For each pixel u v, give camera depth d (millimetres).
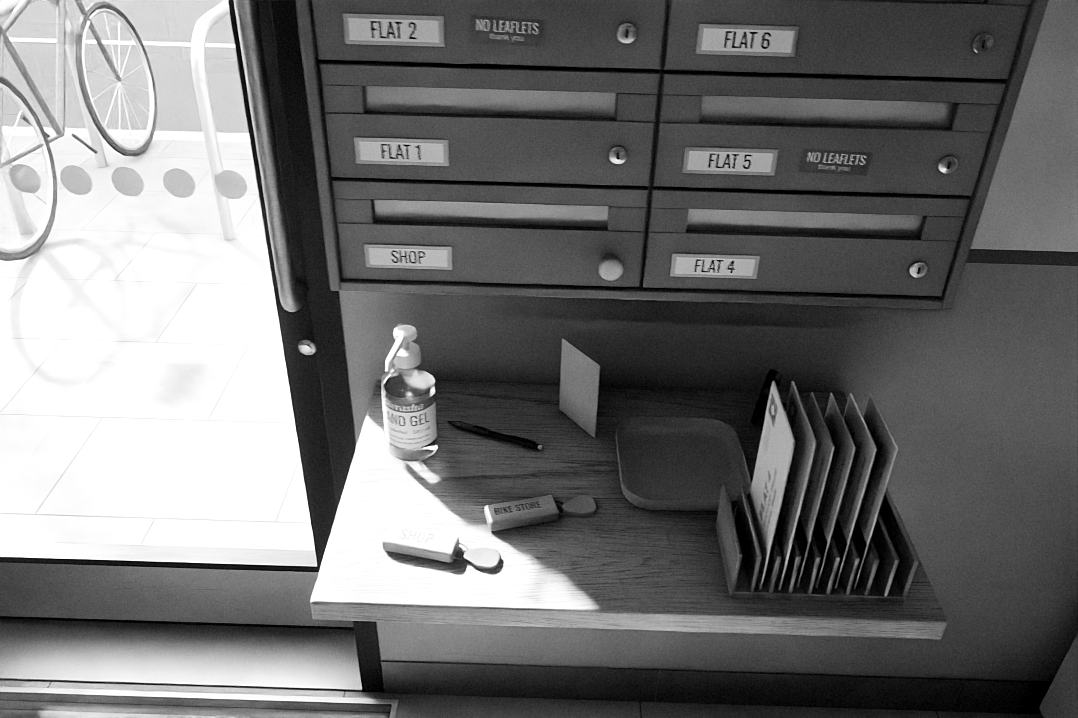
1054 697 1670
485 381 1409
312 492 1739
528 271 995
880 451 982
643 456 1260
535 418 1330
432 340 1370
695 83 878
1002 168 1202
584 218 971
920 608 1044
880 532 1057
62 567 1865
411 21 850
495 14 847
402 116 902
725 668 1775
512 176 935
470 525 1140
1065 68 1129
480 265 992
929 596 1059
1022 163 1198
